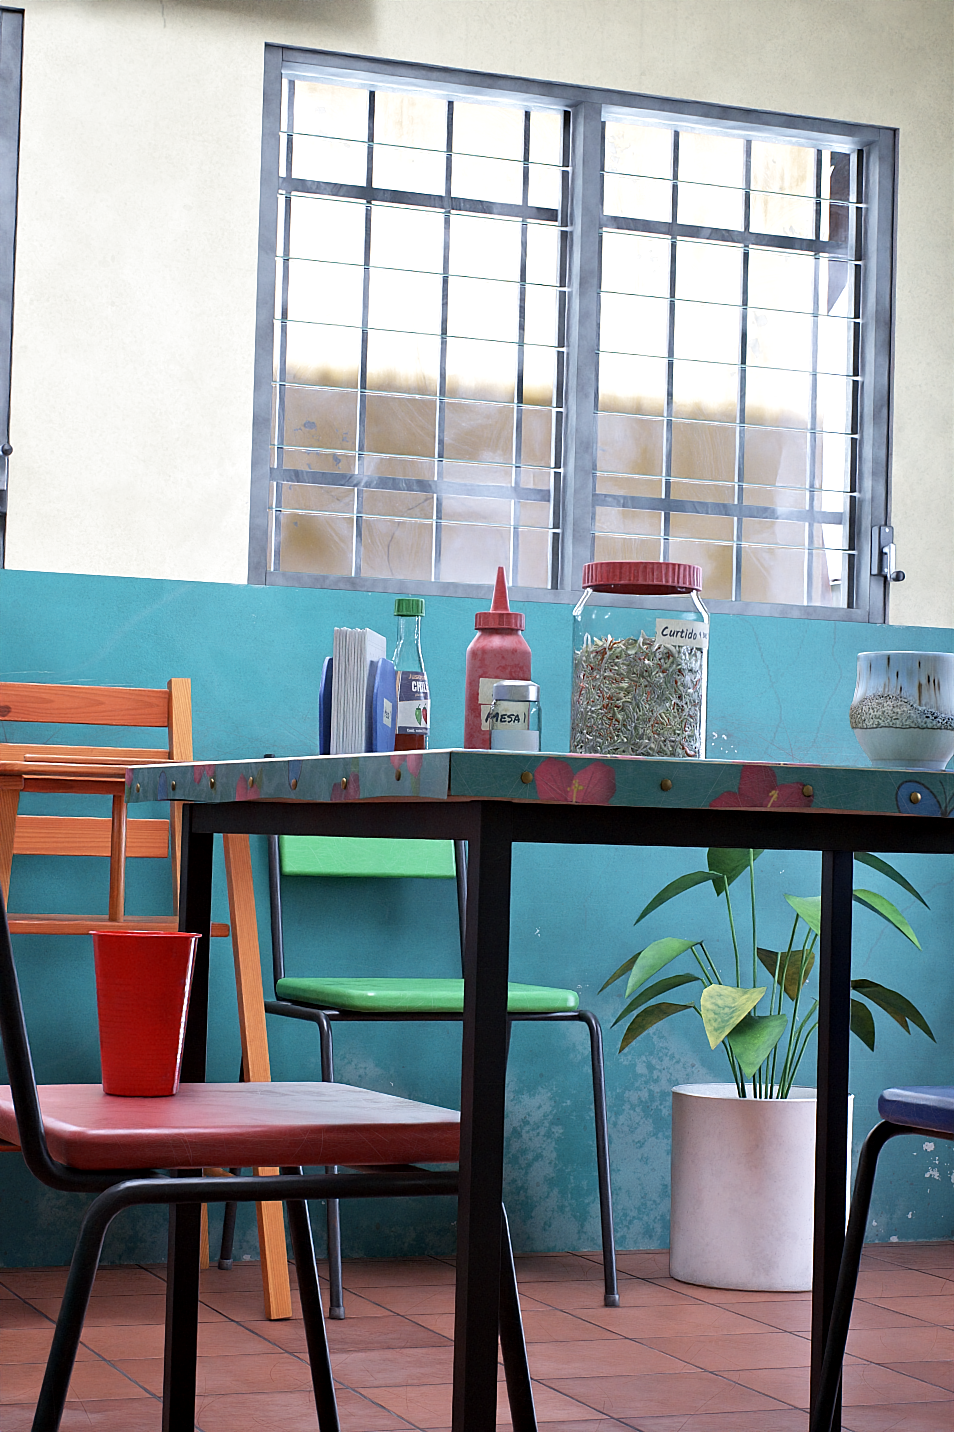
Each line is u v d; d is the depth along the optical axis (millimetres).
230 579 4602
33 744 4348
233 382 4615
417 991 4165
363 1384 3557
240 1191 2074
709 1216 4428
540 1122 4771
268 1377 3586
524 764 1956
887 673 2186
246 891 4084
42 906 4470
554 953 4791
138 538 4547
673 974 4871
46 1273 4382
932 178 5114
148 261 4569
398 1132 2177
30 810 4468
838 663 5010
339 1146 2154
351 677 2472
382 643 2563
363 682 2472
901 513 5067
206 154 4611
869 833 2115
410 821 2119
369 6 4724
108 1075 2347
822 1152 2885
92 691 4393
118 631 4530
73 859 4491
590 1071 4808
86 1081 4487
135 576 4543
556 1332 3979
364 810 2210
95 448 4526
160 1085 2343
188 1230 2610
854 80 5061
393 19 4739
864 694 2199
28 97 4505
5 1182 4434
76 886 4491
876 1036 5013
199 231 4602
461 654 4746
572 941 4804
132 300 4557
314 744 4645
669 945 4478
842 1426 3380
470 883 2002
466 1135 1988
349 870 4565
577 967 4805
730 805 2017
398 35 4741
